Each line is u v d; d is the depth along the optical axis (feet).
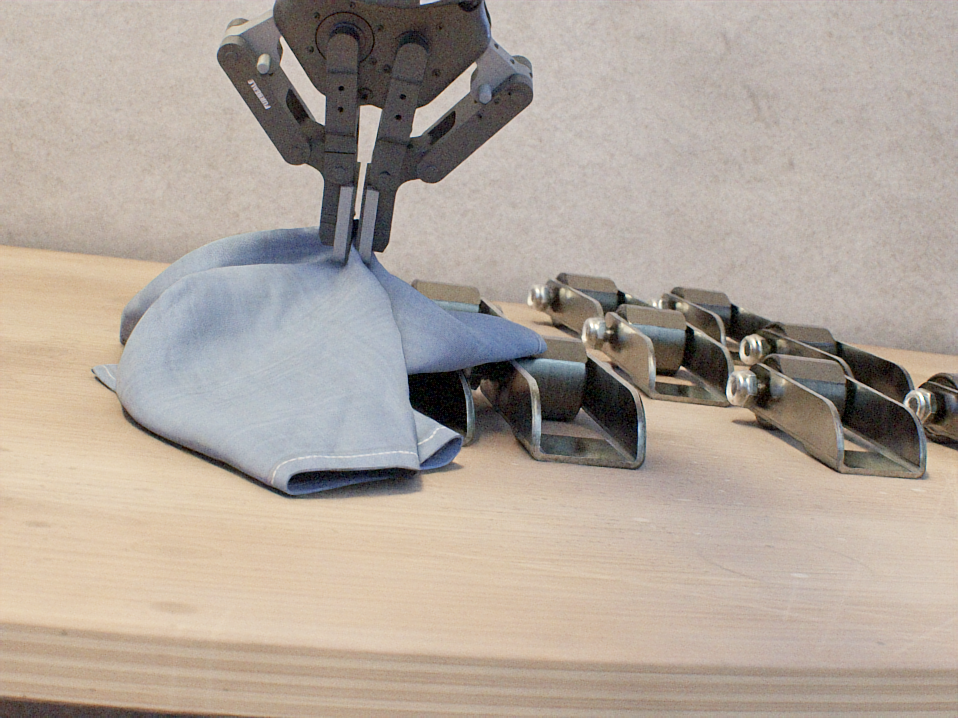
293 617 1.243
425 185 3.668
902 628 1.446
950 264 4.051
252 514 1.532
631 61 3.736
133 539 1.382
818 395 2.274
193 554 1.368
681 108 3.793
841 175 3.927
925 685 1.344
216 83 3.508
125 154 3.485
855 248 3.972
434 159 1.982
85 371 2.121
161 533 1.416
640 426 2.024
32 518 1.391
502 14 3.641
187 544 1.395
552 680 1.249
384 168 1.990
